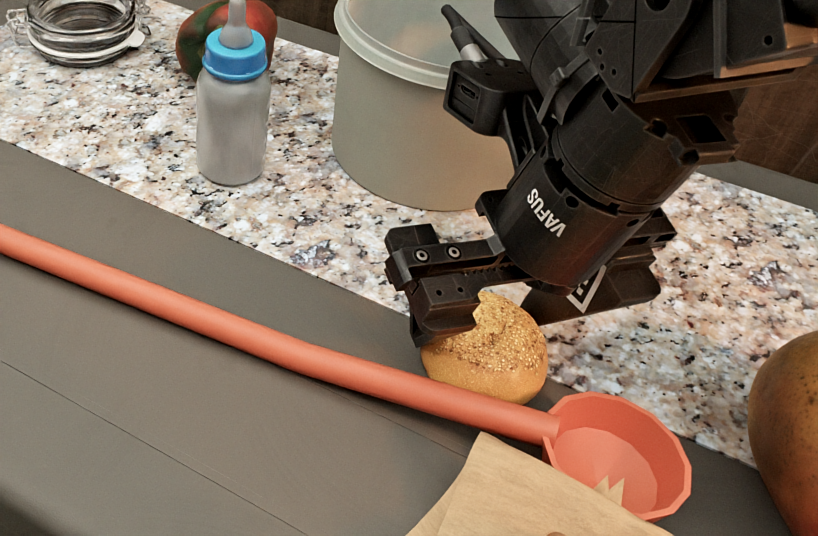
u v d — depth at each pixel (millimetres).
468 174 566
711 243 572
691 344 505
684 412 468
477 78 430
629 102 326
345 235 570
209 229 572
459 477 426
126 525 412
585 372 487
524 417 421
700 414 467
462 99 443
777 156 726
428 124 541
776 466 390
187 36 660
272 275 543
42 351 492
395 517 419
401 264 398
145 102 683
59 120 662
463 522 397
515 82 428
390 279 408
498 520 390
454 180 569
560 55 354
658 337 508
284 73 721
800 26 248
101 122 661
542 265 395
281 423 458
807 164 720
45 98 684
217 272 543
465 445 451
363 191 605
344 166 618
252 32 563
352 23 550
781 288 542
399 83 533
